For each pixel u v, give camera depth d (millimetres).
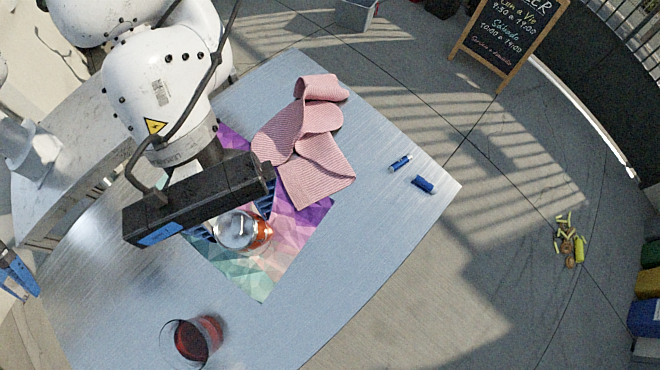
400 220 417
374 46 1761
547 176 1516
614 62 1355
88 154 361
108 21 111
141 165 398
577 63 1680
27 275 154
